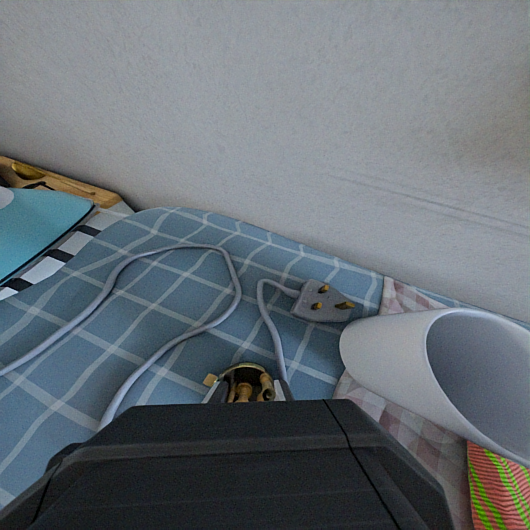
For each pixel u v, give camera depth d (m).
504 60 0.089
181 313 0.173
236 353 0.157
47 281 0.183
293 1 0.096
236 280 0.192
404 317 0.116
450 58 0.094
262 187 0.229
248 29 0.111
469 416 0.103
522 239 0.168
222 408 0.069
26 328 0.156
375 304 0.195
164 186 0.312
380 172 0.160
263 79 0.130
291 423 0.060
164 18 0.120
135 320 0.166
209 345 0.159
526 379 0.099
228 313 0.172
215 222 0.248
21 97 0.239
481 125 0.112
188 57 0.134
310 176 0.189
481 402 0.109
